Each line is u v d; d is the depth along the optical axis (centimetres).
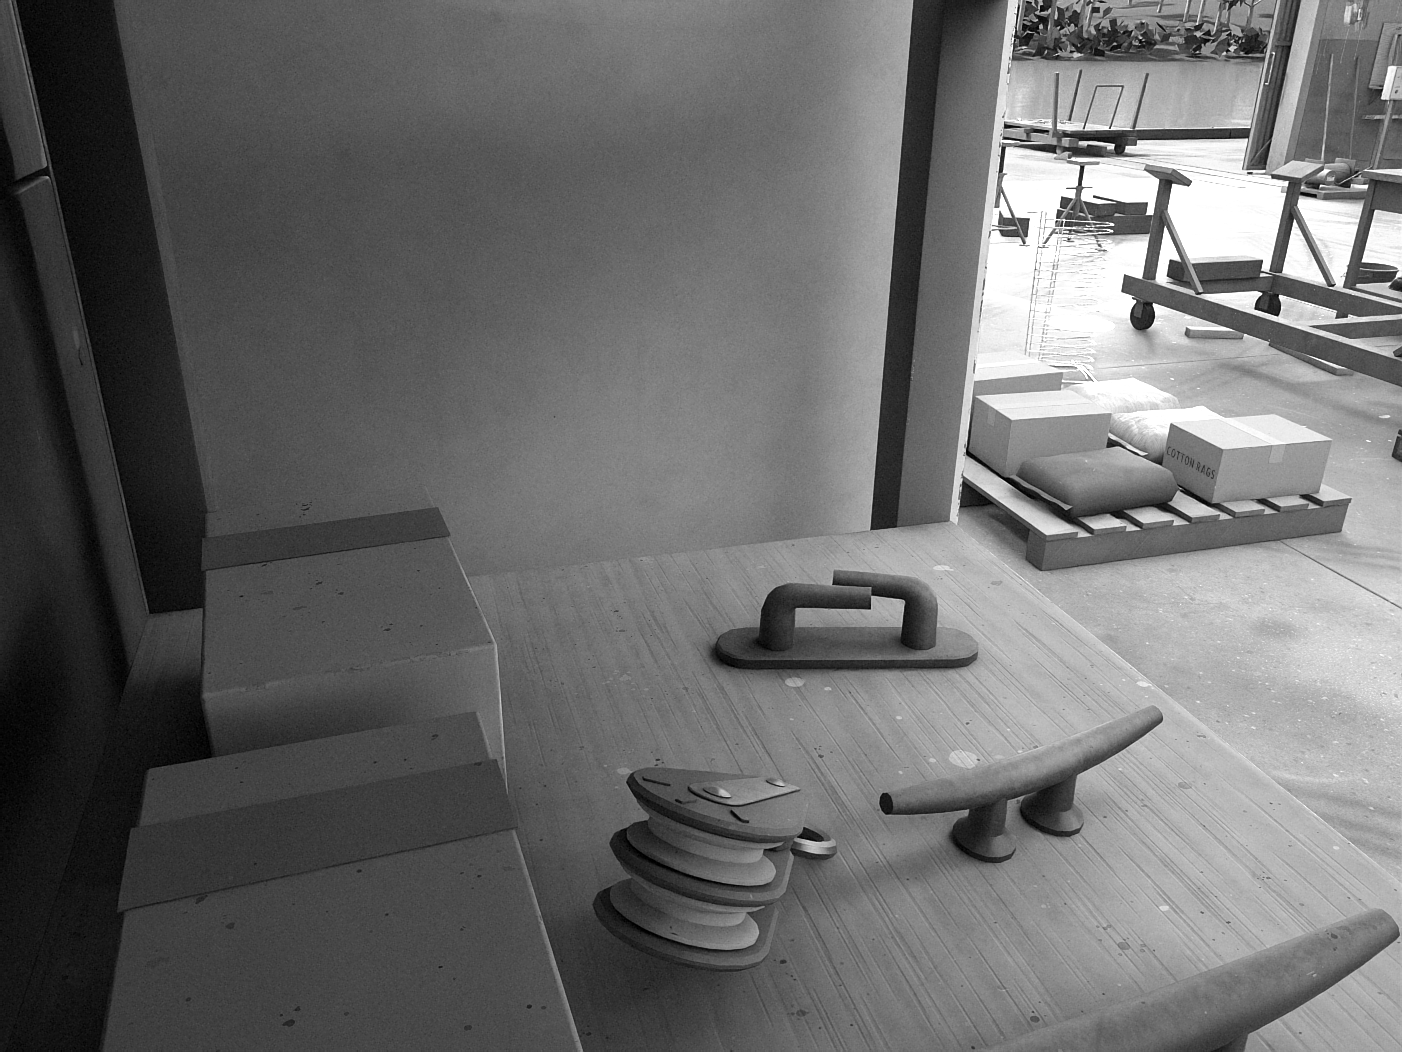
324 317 60.4
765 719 45.7
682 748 43.8
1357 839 219.0
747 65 61.5
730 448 70.6
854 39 62.6
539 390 65.5
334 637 36.5
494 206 60.6
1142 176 1264.8
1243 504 344.2
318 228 58.5
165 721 45.1
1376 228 933.9
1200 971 33.6
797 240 66.3
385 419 63.5
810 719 45.7
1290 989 28.3
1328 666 279.4
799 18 61.3
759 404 69.9
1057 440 361.5
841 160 65.2
